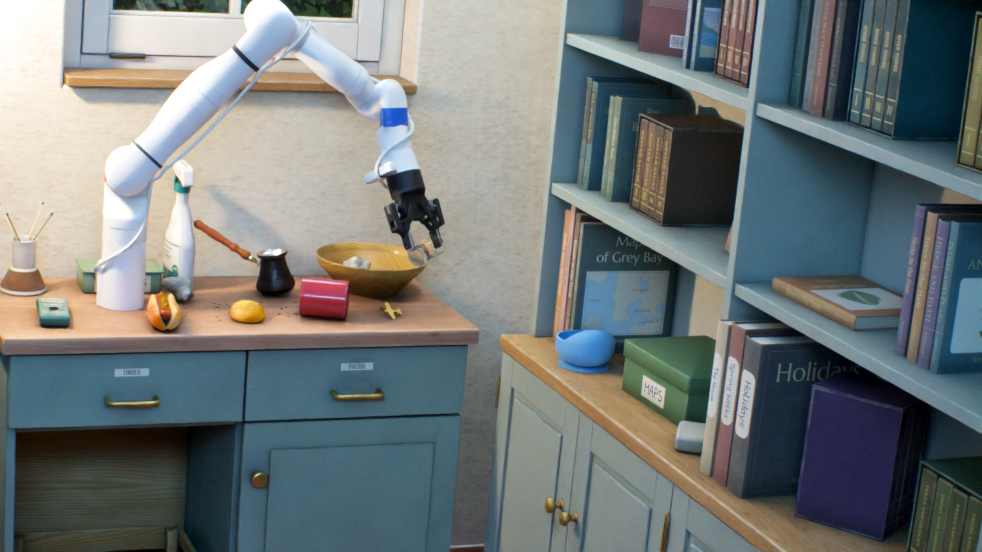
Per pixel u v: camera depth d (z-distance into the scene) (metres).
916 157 2.776
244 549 3.978
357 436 4.009
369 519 4.064
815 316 3.063
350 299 4.170
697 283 3.883
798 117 3.045
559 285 3.955
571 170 3.944
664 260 3.935
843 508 3.053
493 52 4.390
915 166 2.744
